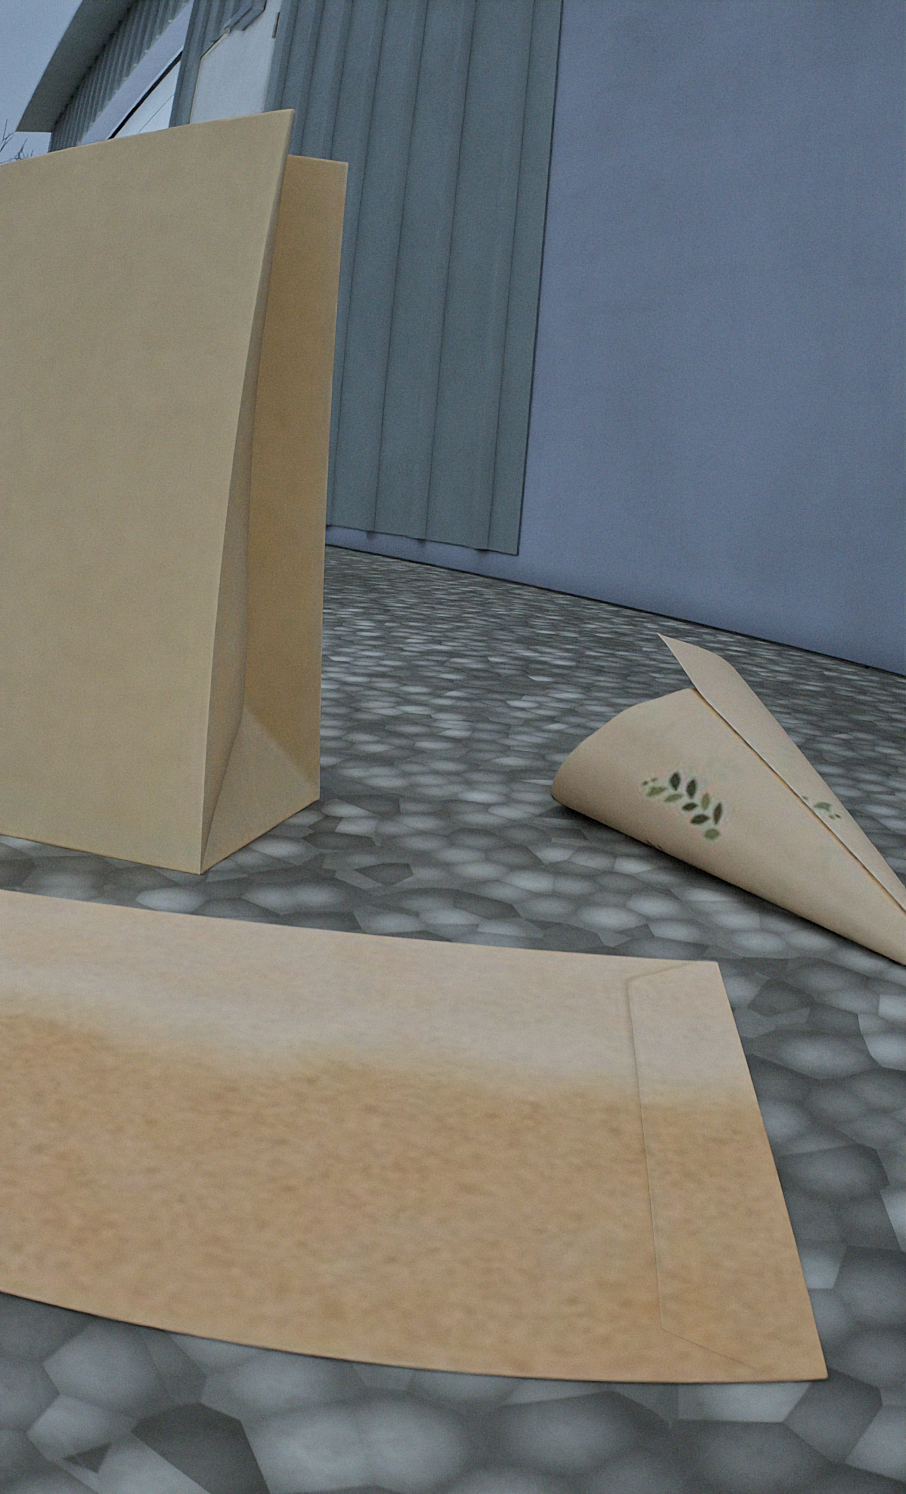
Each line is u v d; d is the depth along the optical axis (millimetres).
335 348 2349
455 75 1808
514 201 1716
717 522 1413
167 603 448
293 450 514
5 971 355
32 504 459
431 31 1906
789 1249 241
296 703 553
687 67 1305
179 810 464
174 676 453
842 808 481
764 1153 284
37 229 439
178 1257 225
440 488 2026
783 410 1283
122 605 454
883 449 1157
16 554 465
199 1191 252
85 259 433
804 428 1258
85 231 431
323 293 501
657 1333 211
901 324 1100
